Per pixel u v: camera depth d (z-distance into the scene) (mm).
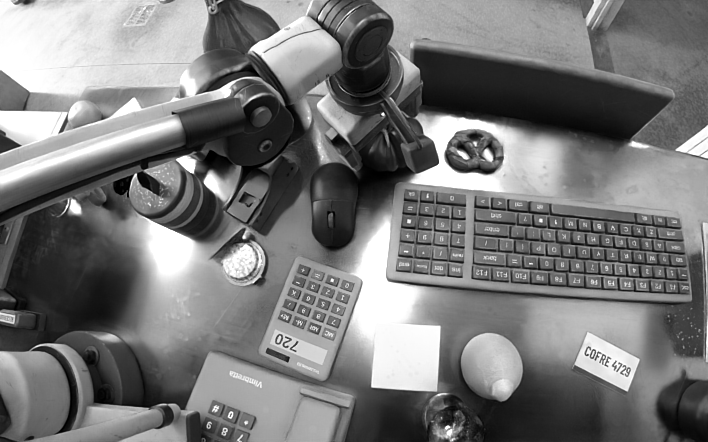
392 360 396
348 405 365
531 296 411
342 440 355
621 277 388
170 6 1764
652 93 391
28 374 281
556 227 416
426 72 482
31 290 482
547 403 369
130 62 1651
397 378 389
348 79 274
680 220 403
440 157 482
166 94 573
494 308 412
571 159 462
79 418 320
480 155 461
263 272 455
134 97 581
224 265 445
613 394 360
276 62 209
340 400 368
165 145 143
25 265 498
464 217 432
